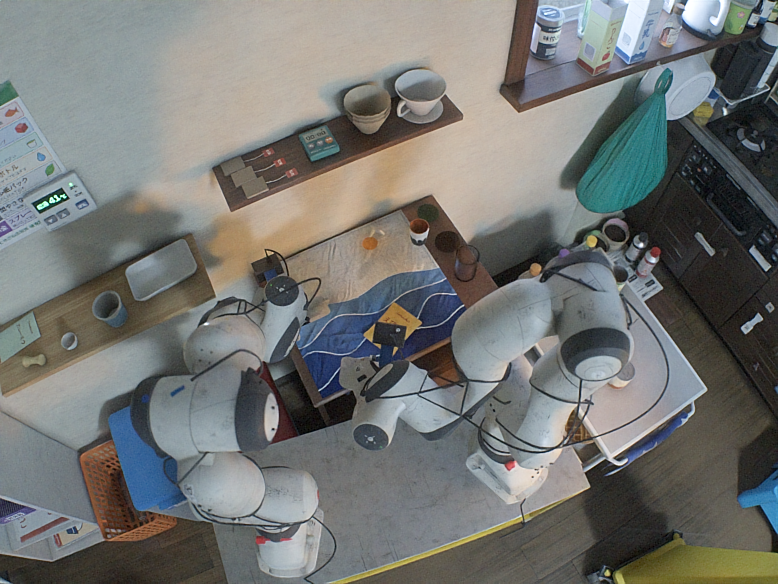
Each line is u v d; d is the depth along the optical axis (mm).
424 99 1285
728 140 1875
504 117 1576
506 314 813
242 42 987
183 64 960
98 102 925
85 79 872
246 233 1450
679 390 1620
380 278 1572
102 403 1756
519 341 821
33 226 1058
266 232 1488
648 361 1672
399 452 1381
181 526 2018
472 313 869
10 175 930
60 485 1654
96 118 950
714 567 1332
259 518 957
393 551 1260
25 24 727
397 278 1571
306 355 1461
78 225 1129
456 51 1272
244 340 834
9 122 845
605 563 1917
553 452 1007
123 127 1000
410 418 1035
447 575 1926
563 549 1955
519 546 1970
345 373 1153
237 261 1525
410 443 1392
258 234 1478
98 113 944
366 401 1049
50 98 860
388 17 1100
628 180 1818
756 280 1951
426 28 1172
